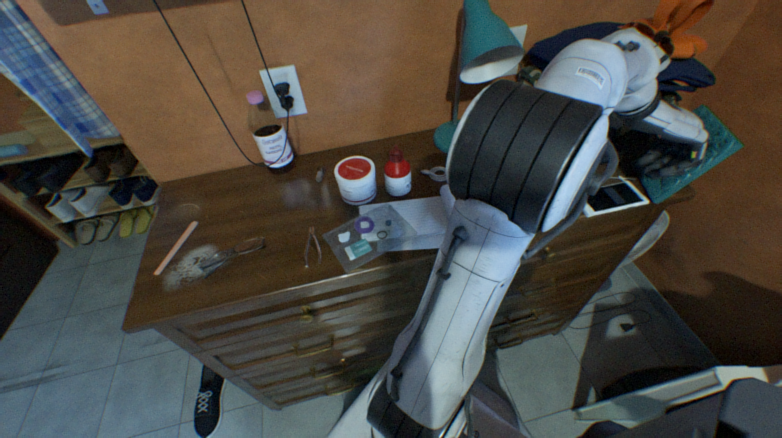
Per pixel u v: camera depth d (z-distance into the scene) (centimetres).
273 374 101.0
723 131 64.1
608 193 76.0
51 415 138.3
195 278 69.7
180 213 82.2
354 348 100.1
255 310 73.5
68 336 160.5
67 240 191.7
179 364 148.4
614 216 74.9
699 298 130.6
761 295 109.8
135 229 202.7
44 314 169.1
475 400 62.2
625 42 50.2
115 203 187.9
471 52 64.1
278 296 67.3
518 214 24.8
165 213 82.6
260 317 75.2
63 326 164.1
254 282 68.1
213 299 66.2
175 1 64.9
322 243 73.4
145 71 72.4
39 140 148.6
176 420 134.1
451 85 91.7
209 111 81.7
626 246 91.8
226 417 133.6
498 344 131.1
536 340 145.0
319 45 76.6
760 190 103.8
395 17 76.0
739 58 101.6
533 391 132.4
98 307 169.7
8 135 164.7
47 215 192.5
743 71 101.3
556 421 125.5
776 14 91.5
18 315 169.7
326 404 134.3
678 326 141.5
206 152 89.5
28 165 167.7
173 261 72.9
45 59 80.1
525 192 23.1
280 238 75.1
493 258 27.3
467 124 24.4
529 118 22.7
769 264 105.8
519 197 23.7
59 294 176.2
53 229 184.1
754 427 19.5
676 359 136.5
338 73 82.2
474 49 63.6
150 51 69.9
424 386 34.0
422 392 34.4
